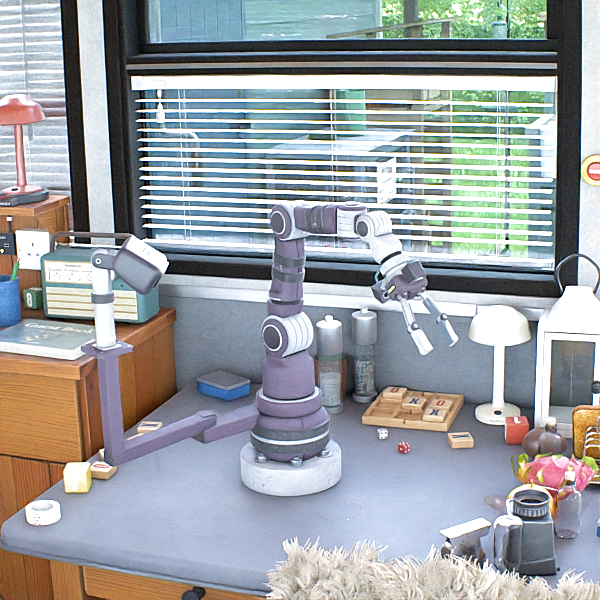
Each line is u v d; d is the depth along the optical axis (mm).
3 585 2330
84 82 2431
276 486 1887
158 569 1693
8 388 2198
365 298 2322
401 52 2219
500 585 1442
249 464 1910
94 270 1647
